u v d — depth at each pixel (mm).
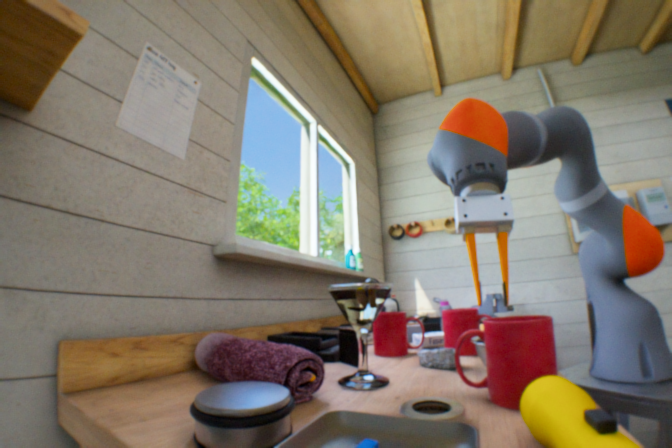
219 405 213
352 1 1195
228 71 691
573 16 1177
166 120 512
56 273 320
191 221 547
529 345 266
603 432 114
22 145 290
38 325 288
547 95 1511
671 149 1137
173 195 515
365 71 1690
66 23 198
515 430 216
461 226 421
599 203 638
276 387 267
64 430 285
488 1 1164
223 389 250
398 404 316
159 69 501
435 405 277
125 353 373
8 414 232
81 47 361
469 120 458
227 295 608
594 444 111
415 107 1905
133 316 413
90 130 379
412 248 1715
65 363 296
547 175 1441
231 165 677
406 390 366
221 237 616
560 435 142
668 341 1003
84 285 352
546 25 1264
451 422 212
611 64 1350
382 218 1846
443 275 1599
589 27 1162
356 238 1417
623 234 612
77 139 360
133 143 447
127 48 438
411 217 1759
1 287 263
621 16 1109
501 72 1657
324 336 682
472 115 459
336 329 778
